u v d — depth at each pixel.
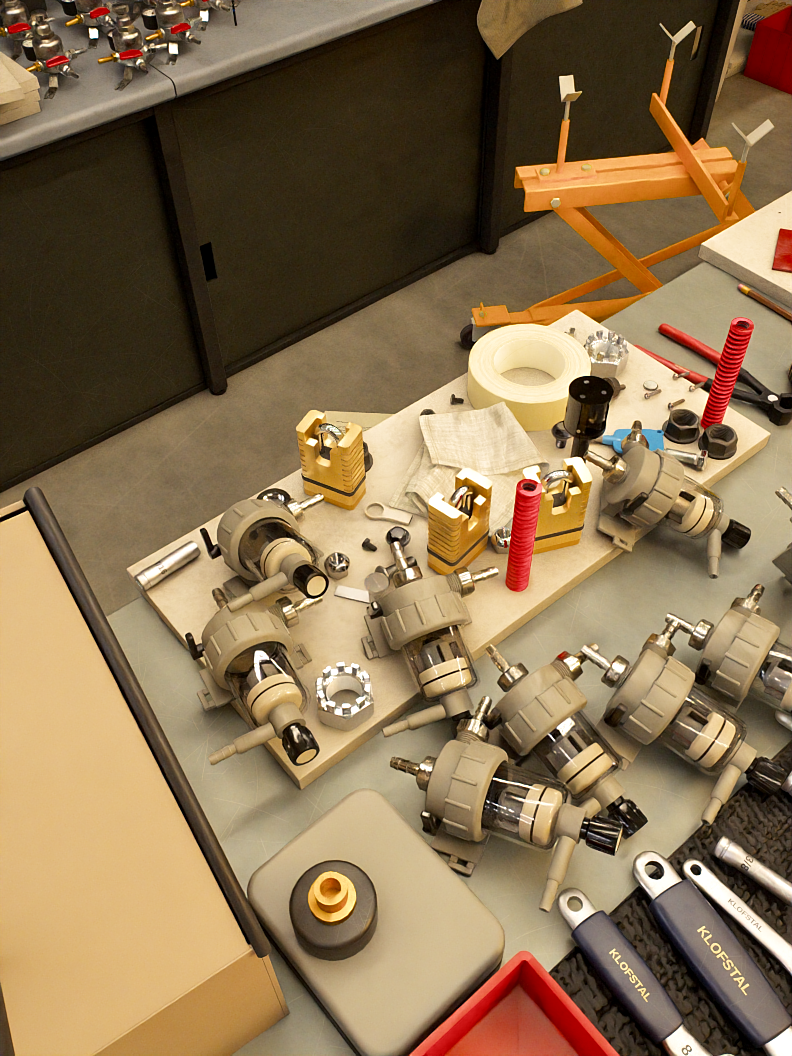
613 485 0.914
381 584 0.858
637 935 0.702
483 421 0.998
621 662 0.785
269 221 2.312
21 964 0.510
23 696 0.509
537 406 0.994
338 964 0.652
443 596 0.792
